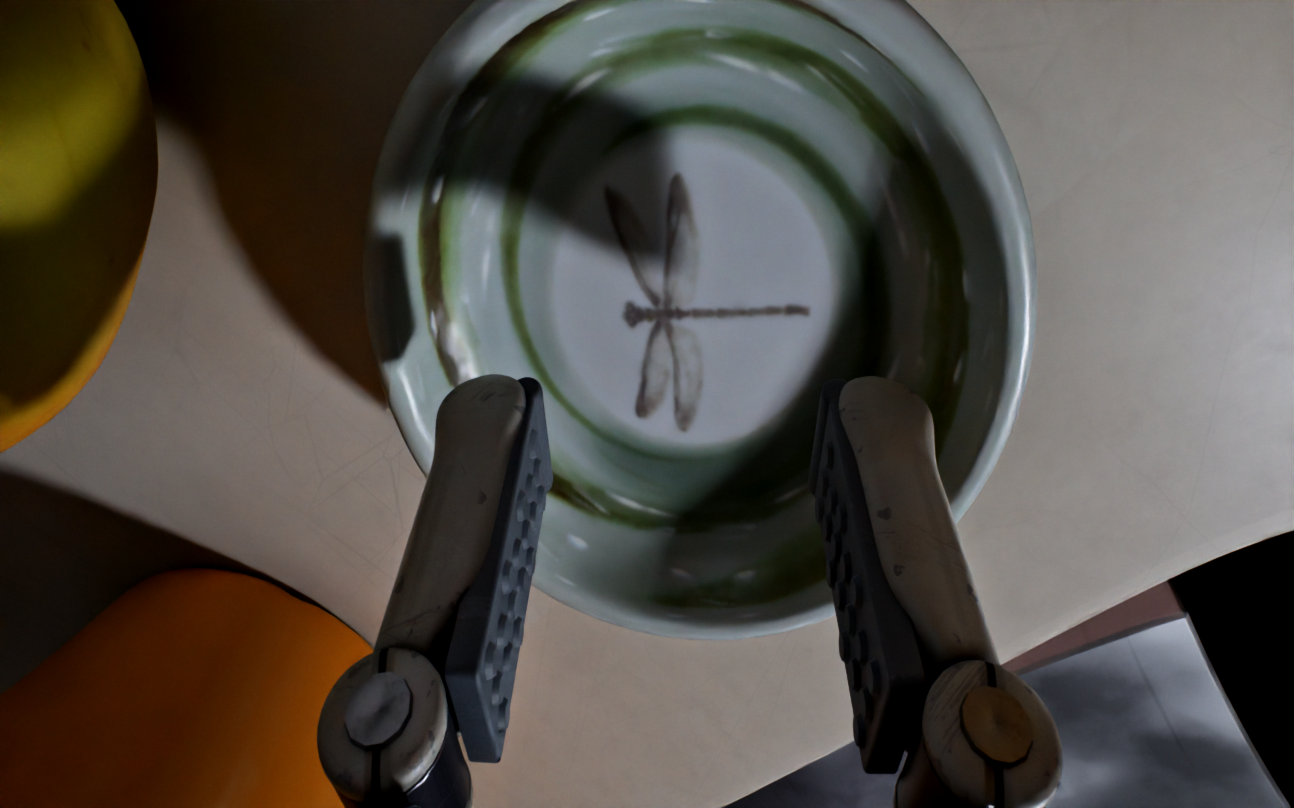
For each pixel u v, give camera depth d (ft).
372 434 0.504
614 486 0.452
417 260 0.360
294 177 0.417
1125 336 0.400
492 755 0.265
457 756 0.244
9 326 0.276
